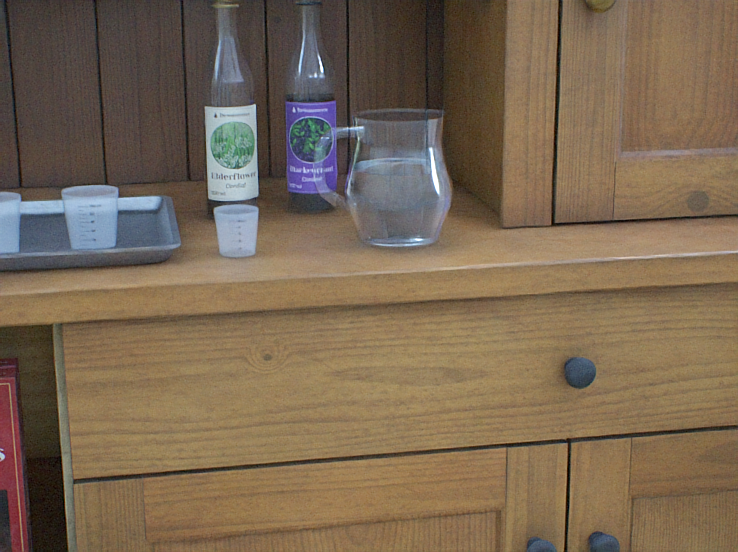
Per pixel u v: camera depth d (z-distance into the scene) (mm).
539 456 1406
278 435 1341
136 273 1288
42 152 1695
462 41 1664
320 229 1469
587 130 1455
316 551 1388
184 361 1300
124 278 1270
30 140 1688
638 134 1474
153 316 1262
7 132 1680
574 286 1340
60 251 1287
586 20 1421
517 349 1368
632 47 1448
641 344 1395
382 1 1730
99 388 1290
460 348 1355
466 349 1357
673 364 1409
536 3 1408
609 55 1437
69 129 1694
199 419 1319
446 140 1776
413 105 1776
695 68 1462
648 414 1419
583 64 1434
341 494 1372
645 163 1479
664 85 1460
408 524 1406
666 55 1451
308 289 1285
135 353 1288
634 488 1440
